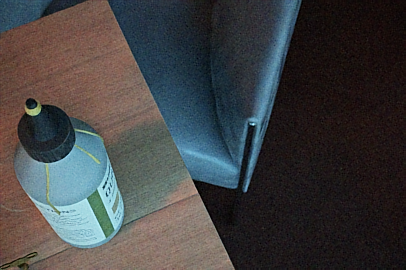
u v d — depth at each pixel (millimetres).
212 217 1949
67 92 910
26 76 918
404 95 2089
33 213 849
